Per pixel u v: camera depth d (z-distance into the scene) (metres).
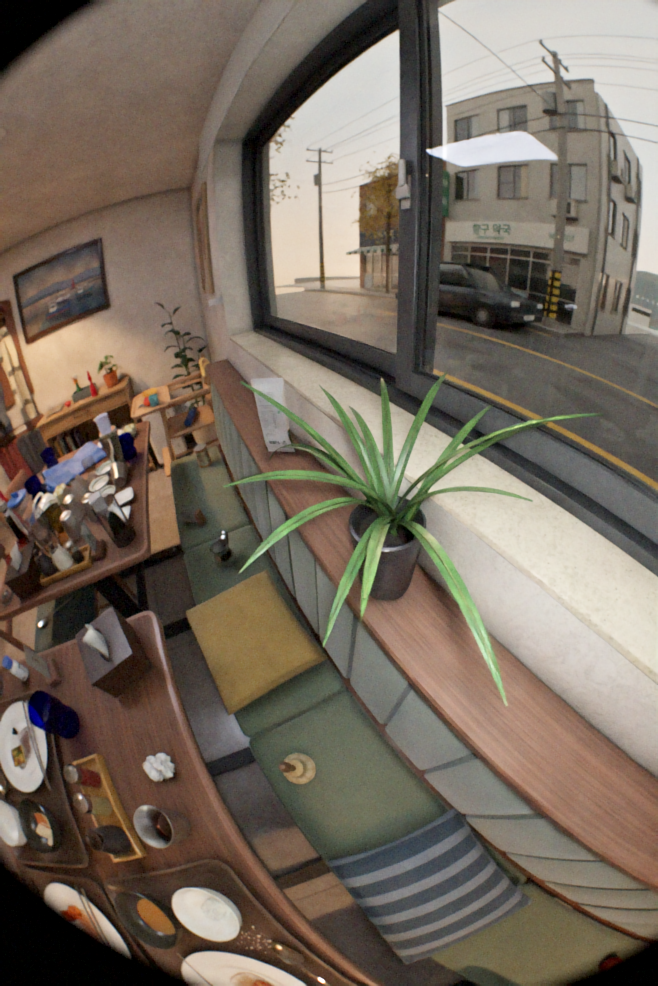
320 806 0.414
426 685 0.315
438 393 0.502
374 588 0.394
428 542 0.232
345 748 0.545
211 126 0.488
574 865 0.127
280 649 0.675
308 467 0.673
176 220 1.517
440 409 0.512
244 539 1.091
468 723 0.271
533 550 0.304
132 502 0.823
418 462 0.435
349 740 0.563
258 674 0.619
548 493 0.369
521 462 0.405
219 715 0.872
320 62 0.311
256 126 0.619
